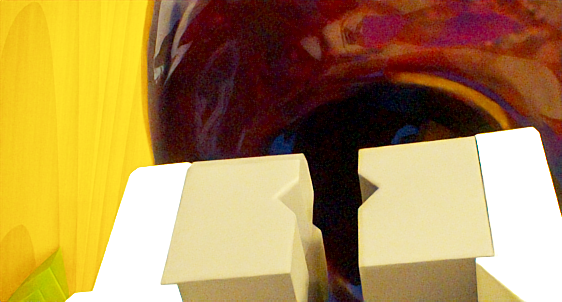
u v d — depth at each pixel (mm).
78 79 429
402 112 116
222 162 80
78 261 468
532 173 72
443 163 74
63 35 417
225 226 72
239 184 76
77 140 441
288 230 71
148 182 78
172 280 68
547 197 69
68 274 468
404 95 112
